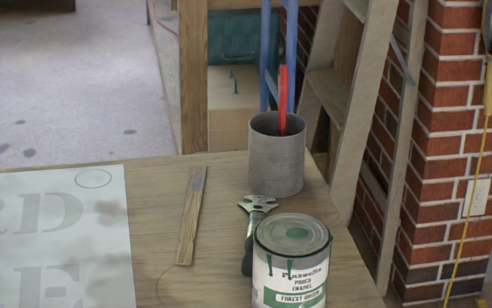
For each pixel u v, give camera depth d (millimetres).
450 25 1806
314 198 1367
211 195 1372
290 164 1340
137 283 1152
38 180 1404
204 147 2473
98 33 4155
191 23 2266
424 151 1987
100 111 3316
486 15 1791
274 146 1317
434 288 2211
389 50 2186
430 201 2051
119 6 4559
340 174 2004
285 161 1333
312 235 1056
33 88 3524
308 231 1064
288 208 1339
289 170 1345
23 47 3983
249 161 1372
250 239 1210
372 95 1918
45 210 1318
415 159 2055
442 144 1968
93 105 3368
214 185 1401
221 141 2512
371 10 1815
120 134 3134
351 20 2350
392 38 1872
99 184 1397
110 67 3739
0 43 4041
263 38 2141
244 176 1430
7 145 3042
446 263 2174
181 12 2244
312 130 2380
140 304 1110
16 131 3148
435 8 1835
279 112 1336
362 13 1859
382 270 2201
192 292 1137
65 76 3644
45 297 1114
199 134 2448
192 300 1121
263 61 2173
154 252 1222
